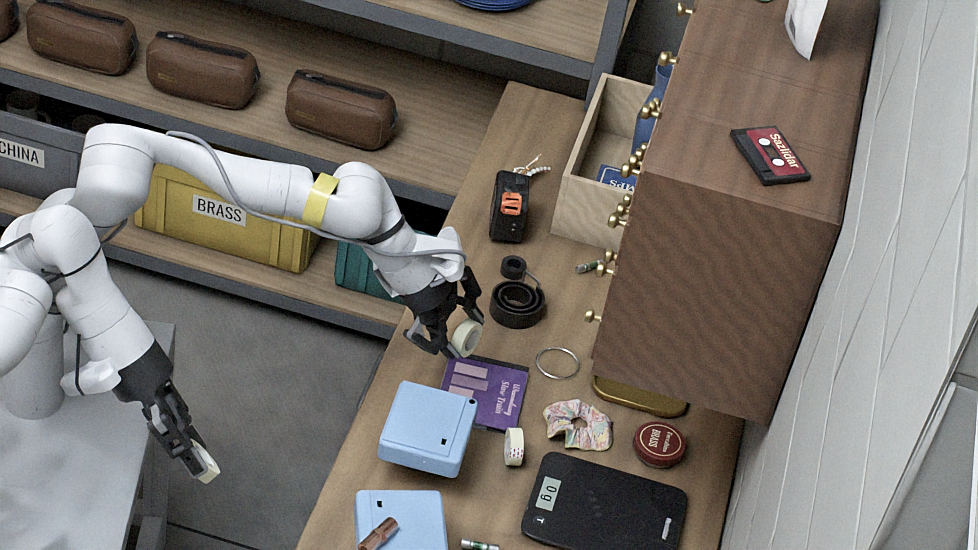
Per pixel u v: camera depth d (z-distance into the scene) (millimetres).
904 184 1624
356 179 2349
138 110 3594
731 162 2151
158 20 3805
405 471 2580
